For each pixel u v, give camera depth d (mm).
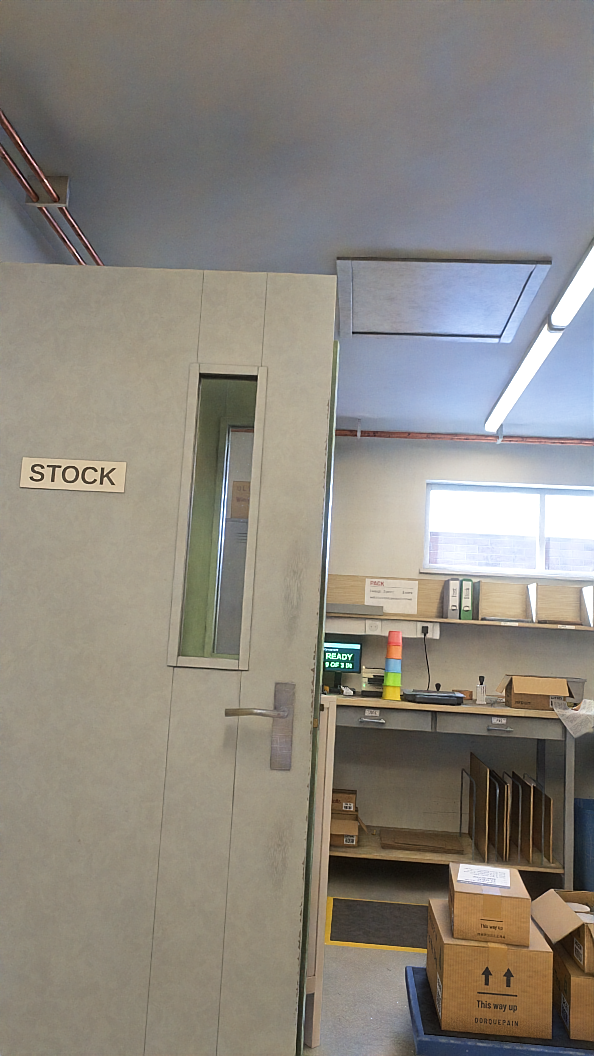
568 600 4603
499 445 4789
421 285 2852
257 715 1698
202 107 1962
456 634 4655
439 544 7963
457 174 2180
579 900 2494
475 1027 2156
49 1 1656
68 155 2196
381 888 3936
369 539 4765
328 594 4701
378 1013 2608
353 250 2637
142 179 2292
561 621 4374
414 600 4662
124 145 2135
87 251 2582
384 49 1736
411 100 1894
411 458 4815
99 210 2477
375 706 3948
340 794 4350
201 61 1804
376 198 2320
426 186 2245
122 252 2745
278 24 1682
